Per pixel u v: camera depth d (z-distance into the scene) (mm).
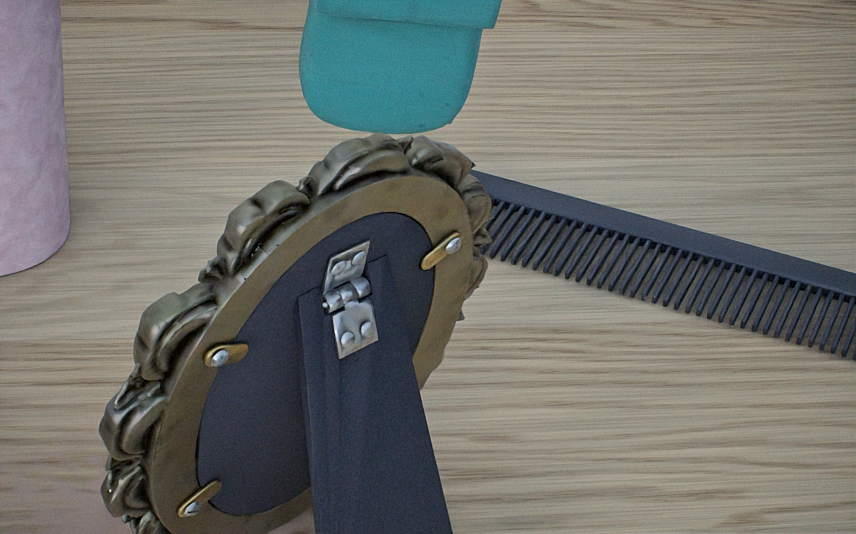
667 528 487
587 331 550
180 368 400
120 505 424
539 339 546
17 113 530
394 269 432
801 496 498
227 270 395
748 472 505
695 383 534
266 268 396
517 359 538
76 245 570
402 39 329
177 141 618
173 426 411
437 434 511
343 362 422
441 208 429
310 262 406
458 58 332
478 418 517
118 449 409
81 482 489
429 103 339
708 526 488
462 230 441
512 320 552
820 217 603
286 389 433
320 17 326
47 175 549
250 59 662
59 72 541
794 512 493
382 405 432
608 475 502
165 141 618
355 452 429
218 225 582
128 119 627
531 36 685
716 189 612
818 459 510
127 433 403
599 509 491
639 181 613
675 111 649
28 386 517
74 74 648
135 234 576
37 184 547
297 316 412
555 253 574
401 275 436
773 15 708
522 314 555
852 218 603
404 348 433
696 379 535
